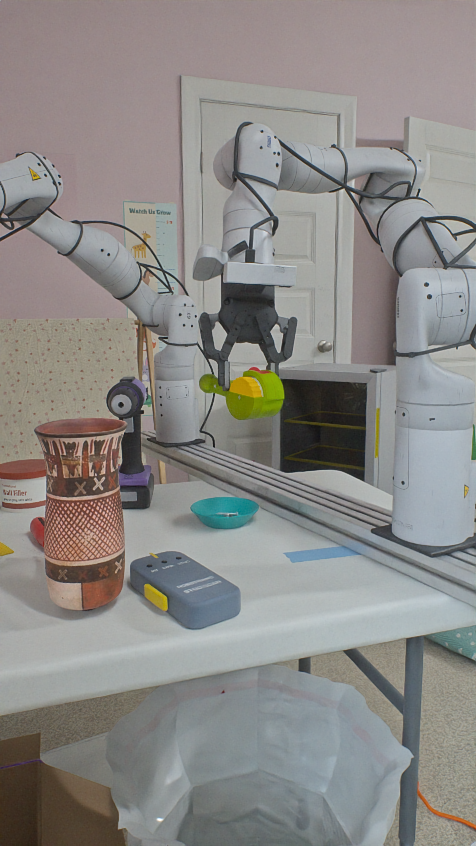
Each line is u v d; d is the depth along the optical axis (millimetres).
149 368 2285
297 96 2935
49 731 1587
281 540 884
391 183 1010
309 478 1234
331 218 3096
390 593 709
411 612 686
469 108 3248
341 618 659
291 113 2952
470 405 717
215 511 999
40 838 902
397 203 897
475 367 3376
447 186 3094
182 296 1336
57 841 912
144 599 698
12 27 2533
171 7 2713
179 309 1324
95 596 641
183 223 2859
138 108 2733
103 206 2748
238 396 801
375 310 3252
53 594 648
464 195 3152
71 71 2626
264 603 686
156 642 604
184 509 1035
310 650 651
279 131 2947
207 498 1008
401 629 685
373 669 960
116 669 586
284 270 763
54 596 648
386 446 2523
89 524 627
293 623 644
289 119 2953
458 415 708
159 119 2767
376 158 965
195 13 2748
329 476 1249
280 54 2894
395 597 698
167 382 1353
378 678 939
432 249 802
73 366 2217
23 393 2151
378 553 796
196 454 1288
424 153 2977
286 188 914
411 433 726
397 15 3046
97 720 1630
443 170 3059
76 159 2684
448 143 3048
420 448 720
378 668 1865
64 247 1133
